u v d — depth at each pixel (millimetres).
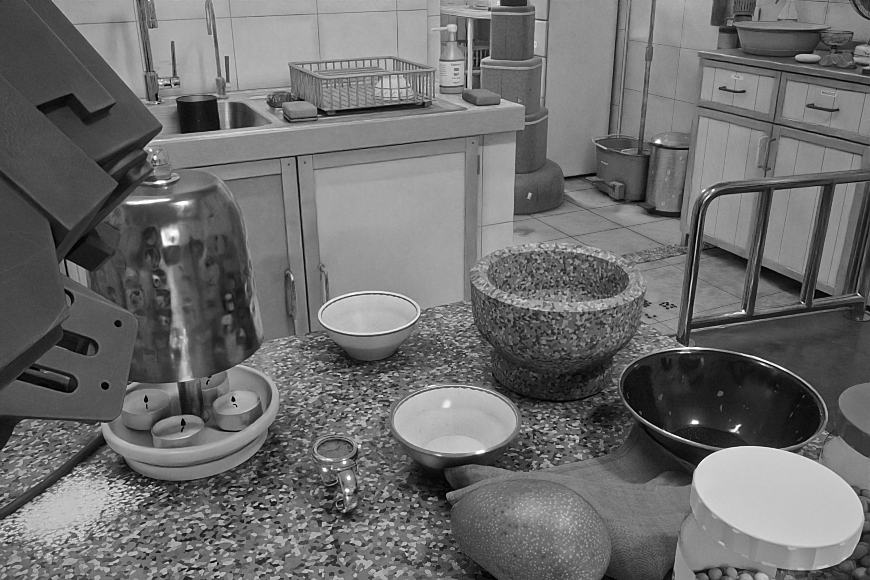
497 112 1965
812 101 2662
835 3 3013
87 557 513
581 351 645
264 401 650
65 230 136
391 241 1997
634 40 4088
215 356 556
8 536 531
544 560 443
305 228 1875
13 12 157
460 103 2034
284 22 2236
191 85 2186
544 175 3832
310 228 1881
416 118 1875
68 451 622
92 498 567
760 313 1950
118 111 172
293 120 1827
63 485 582
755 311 1948
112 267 521
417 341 795
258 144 1731
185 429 598
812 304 1989
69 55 164
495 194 2099
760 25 3109
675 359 661
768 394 634
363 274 1996
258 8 2191
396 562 508
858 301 2026
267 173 1787
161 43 2114
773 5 3272
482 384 716
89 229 199
